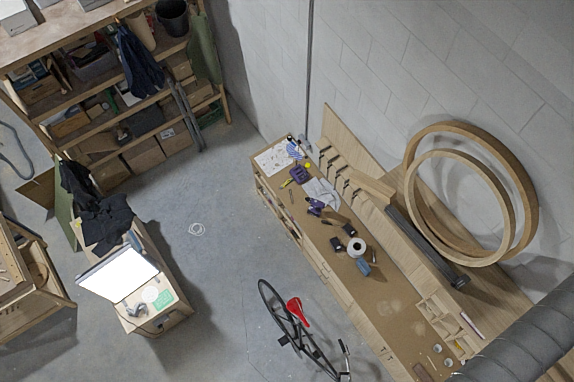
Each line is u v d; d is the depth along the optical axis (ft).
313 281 15.624
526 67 5.317
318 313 15.179
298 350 13.603
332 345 14.756
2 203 16.952
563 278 6.829
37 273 14.820
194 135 16.884
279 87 13.138
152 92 13.561
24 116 12.061
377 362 14.528
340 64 9.206
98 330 15.033
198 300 15.401
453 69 6.411
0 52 10.779
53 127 13.331
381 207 8.665
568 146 5.415
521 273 7.715
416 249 8.316
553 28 4.751
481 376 5.544
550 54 4.949
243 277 15.708
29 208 16.857
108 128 15.732
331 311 15.201
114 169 16.303
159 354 14.703
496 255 7.047
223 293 15.489
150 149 16.489
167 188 17.134
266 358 14.616
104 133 15.509
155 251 14.582
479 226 8.045
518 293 7.967
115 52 13.220
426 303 10.386
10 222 14.159
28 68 12.145
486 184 7.205
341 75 9.430
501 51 5.505
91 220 14.110
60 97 12.587
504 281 8.057
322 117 11.574
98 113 14.151
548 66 5.053
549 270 7.015
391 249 12.320
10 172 17.482
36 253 15.283
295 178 13.809
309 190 13.779
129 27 12.412
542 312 5.917
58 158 14.170
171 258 16.015
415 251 8.301
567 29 4.624
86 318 15.197
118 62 13.069
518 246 6.772
